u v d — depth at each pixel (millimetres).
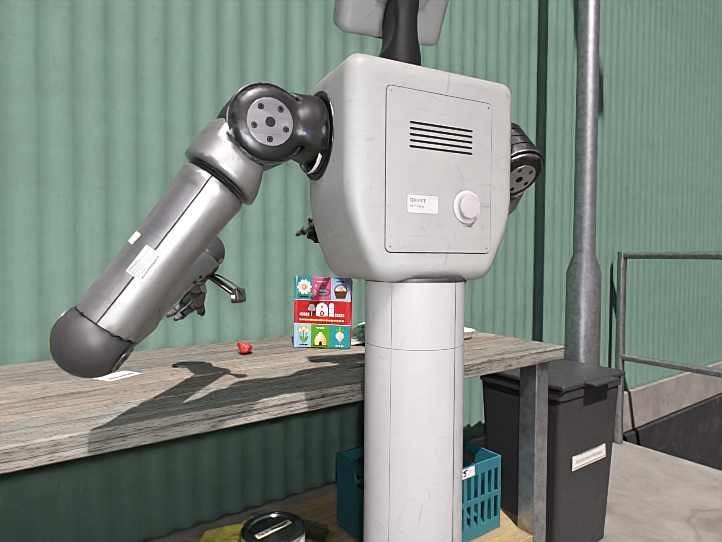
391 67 637
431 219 670
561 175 2518
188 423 820
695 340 3561
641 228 3052
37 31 1210
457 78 688
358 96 619
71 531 1278
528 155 818
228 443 1531
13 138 1194
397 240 647
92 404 862
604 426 1791
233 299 937
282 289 1613
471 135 697
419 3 772
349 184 625
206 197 610
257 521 1194
